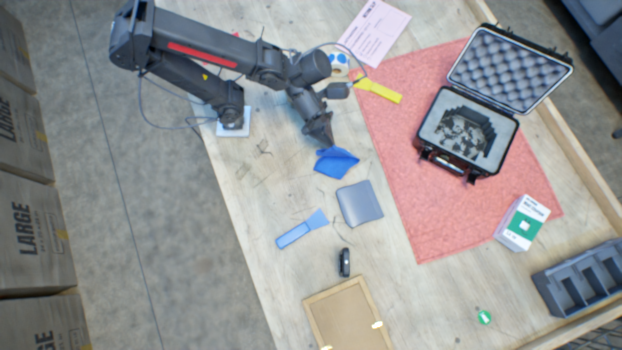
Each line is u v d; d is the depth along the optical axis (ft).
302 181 2.944
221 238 5.606
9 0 6.918
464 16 3.406
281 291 2.699
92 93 6.339
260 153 3.014
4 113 5.298
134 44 1.816
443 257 2.767
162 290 5.387
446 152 2.759
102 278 5.439
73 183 5.867
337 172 2.912
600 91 6.326
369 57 3.260
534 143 3.035
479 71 2.736
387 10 3.418
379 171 2.967
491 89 2.796
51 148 6.043
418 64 3.241
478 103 2.878
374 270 2.741
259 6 3.444
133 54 1.895
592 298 2.609
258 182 2.943
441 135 2.809
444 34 3.348
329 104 3.144
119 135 6.108
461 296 2.686
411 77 3.203
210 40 1.985
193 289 5.390
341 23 3.386
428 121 2.843
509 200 2.880
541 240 2.803
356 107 3.135
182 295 5.366
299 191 2.920
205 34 1.976
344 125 3.086
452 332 2.615
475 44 2.547
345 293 2.644
